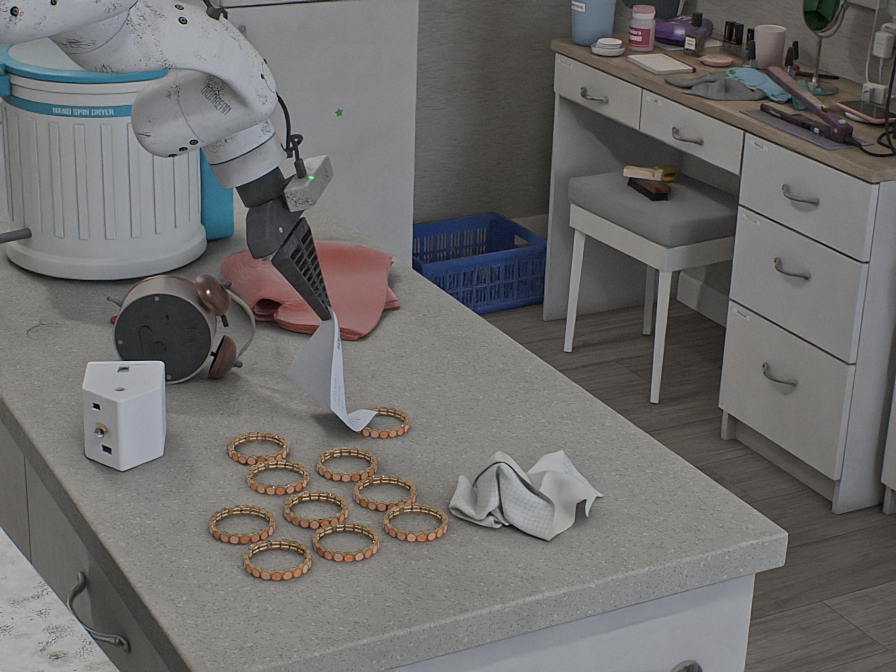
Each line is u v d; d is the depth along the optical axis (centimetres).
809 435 371.2
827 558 352.6
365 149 428.4
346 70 418.3
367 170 430.7
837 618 331.3
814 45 419.9
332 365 181.9
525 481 171.1
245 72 161.8
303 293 182.2
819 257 359.3
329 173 181.2
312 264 184.1
